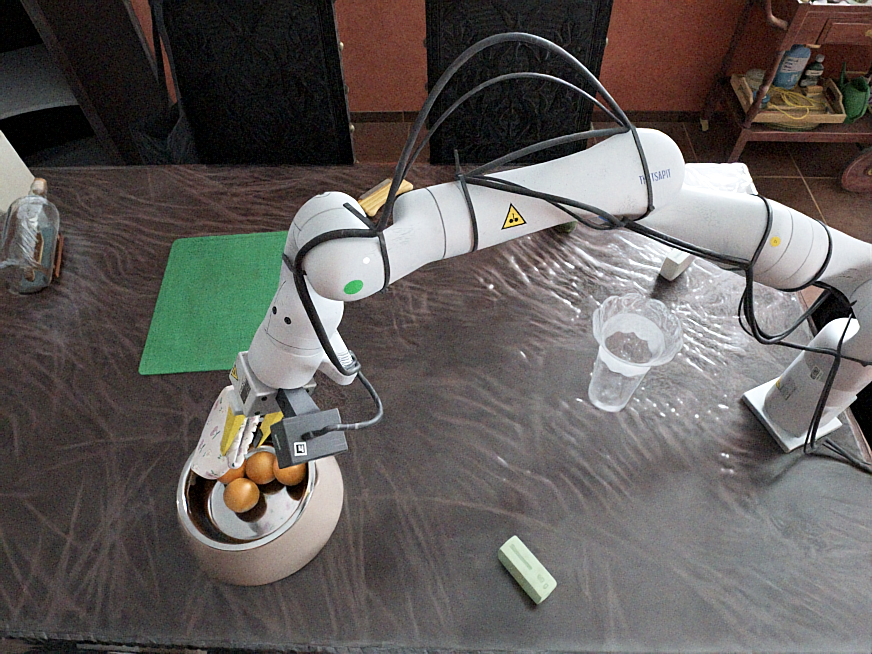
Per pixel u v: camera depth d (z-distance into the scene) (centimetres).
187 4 134.6
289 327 56.3
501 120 155.1
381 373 103.4
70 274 119.3
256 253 121.0
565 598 80.9
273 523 85.5
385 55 246.1
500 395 100.2
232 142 161.6
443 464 93.1
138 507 90.1
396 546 85.8
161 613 80.9
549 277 115.5
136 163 223.7
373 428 97.2
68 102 193.4
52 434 97.8
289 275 56.4
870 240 221.8
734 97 237.0
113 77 206.4
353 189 132.3
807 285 66.7
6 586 83.3
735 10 225.6
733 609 79.3
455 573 83.3
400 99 263.1
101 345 108.5
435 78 147.4
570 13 134.5
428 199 53.3
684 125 266.7
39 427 98.7
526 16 135.2
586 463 92.6
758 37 234.0
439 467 92.9
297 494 88.1
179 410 100.0
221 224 126.8
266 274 117.5
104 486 92.2
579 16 135.0
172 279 117.4
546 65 143.6
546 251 119.6
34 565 85.1
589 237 121.6
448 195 53.8
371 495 90.4
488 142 160.3
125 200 132.3
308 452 58.2
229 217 128.0
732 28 231.5
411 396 100.6
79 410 100.5
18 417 99.9
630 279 114.7
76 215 129.9
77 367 105.8
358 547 85.8
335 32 138.9
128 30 213.9
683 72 247.8
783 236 63.1
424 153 258.9
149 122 154.3
